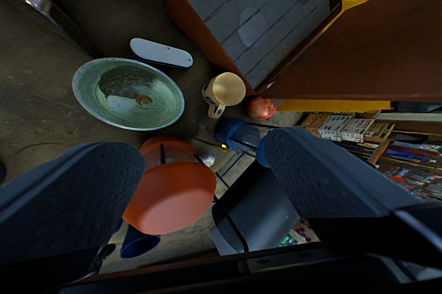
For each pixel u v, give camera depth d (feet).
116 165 0.177
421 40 0.540
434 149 5.110
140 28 0.650
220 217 1.888
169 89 0.705
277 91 0.870
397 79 0.493
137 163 0.222
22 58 0.510
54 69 0.561
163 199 0.319
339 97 0.596
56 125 0.630
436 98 0.406
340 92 0.595
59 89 0.590
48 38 0.523
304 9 0.970
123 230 1.058
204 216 5.544
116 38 0.620
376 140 4.392
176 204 0.340
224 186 5.449
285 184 0.189
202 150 1.161
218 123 1.136
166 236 4.780
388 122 5.126
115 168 0.174
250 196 1.825
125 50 0.653
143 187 0.338
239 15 0.744
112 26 0.599
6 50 0.486
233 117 1.199
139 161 0.225
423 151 5.590
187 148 0.743
